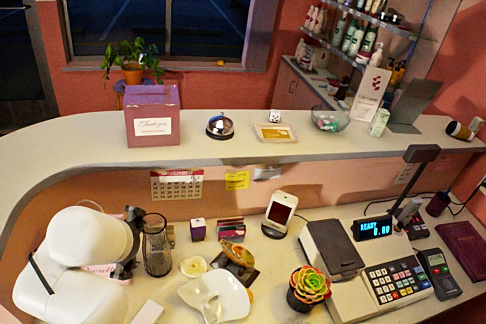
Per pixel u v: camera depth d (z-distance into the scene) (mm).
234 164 761
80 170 641
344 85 1712
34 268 280
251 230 934
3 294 485
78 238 297
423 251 883
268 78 2662
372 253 829
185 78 2457
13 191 535
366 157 884
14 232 555
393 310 756
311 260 833
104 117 806
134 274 744
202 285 728
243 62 2425
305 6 2285
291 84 2201
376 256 826
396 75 1363
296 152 805
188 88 2526
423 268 865
